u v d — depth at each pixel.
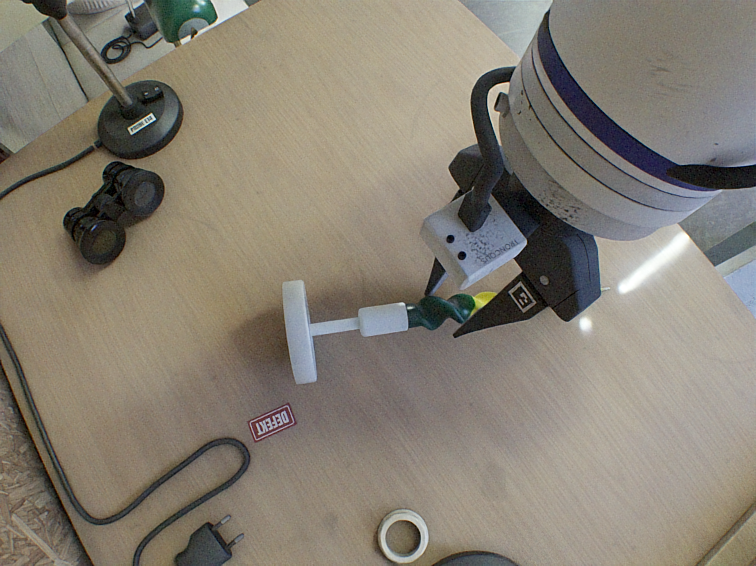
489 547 0.356
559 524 0.359
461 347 0.399
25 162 0.459
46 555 0.324
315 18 0.502
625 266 0.417
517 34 1.484
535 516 0.361
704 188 0.146
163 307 0.413
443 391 0.389
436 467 0.373
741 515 0.356
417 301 0.411
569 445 0.376
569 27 0.137
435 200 0.437
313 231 0.431
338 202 0.438
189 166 0.452
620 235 0.181
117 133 0.441
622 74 0.126
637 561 0.349
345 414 0.385
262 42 0.493
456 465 0.373
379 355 0.398
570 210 0.176
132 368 0.398
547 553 0.353
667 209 0.158
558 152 0.159
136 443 0.381
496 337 0.401
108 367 0.398
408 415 0.385
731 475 0.365
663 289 0.411
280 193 0.442
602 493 0.365
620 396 0.386
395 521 0.362
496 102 0.191
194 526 0.362
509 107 0.184
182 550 0.357
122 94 0.418
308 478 0.372
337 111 0.466
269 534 0.361
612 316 0.405
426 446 0.378
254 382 0.394
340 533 0.360
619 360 0.394
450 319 0.406
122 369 0.398
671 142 0.131
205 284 0.418
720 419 0.378
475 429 0.381
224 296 0.415
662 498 0.362
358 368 0.396
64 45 1.283
